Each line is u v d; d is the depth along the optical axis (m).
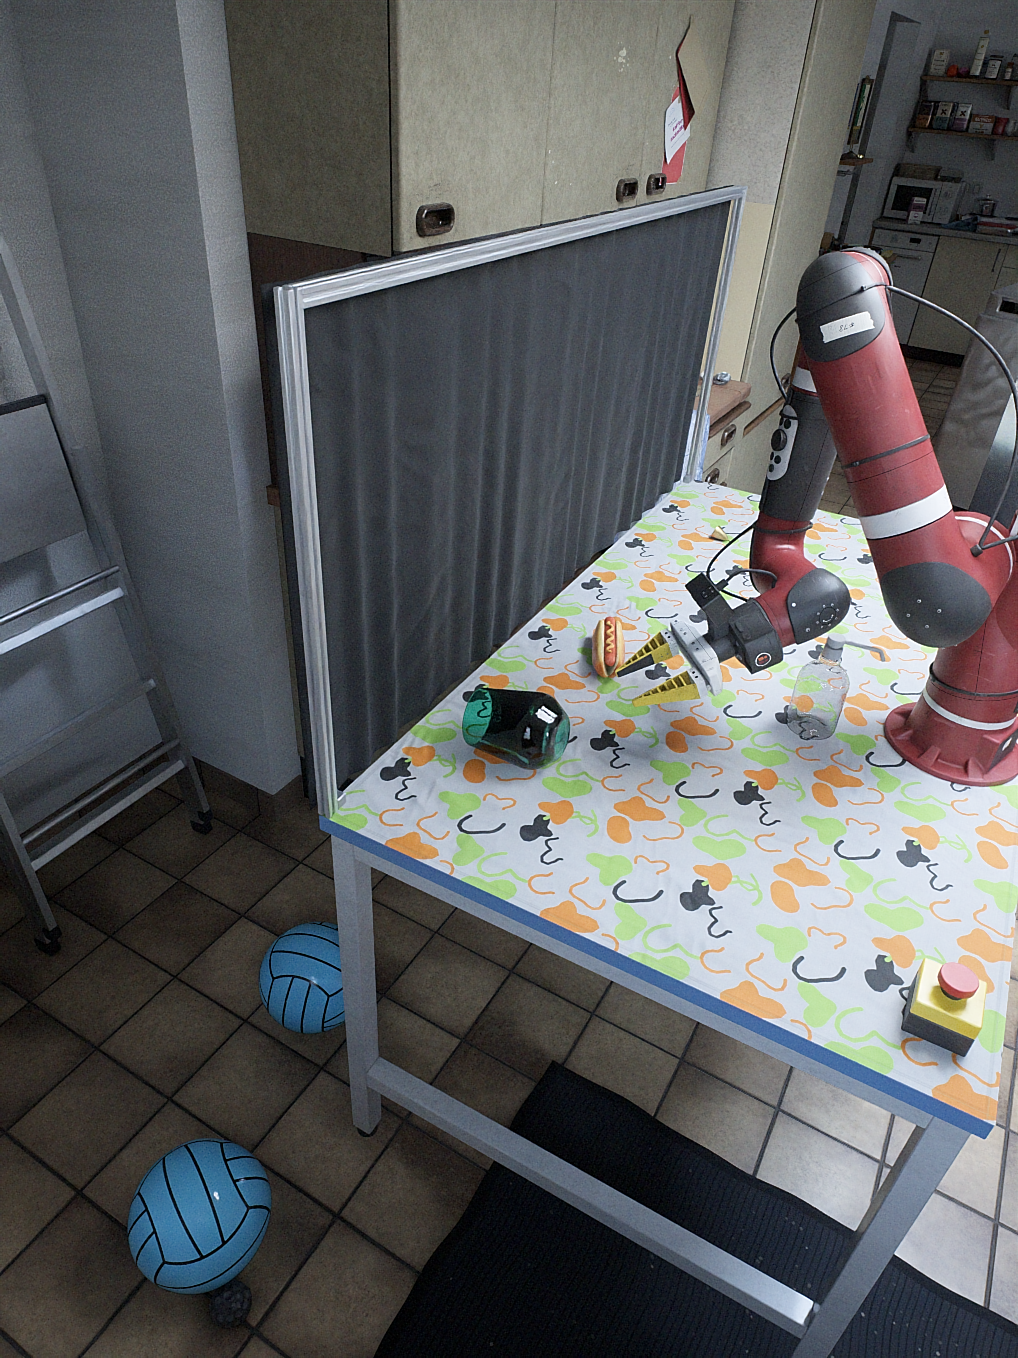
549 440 1.539
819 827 1.271
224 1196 1.392
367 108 1.424
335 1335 1.424
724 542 2.037
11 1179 1.588
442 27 1.422
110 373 1.872
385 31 1.352
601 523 1.923
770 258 2.608
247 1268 1.495
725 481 2.994
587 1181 1.428
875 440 1.086
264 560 1.995
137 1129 1.675
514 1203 1.600
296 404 0.905
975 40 6.241
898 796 1.338
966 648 1.324
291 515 1.004
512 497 1.473
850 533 2.120
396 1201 1.596
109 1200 1.569
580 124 1.880
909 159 6.743
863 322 1.056
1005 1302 1.520
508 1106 1.754
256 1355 1.396
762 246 2.600
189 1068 1.780
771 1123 1.760
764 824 1.270
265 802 2.341
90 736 2.246
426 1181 1.628
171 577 2.099
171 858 2.234
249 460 1.854
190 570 2.050
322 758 1.168
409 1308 1.456
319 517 1.035
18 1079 1.740
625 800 1.294
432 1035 1.872
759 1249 1.561
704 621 1.735
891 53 5.951
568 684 1.529
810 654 1.657
